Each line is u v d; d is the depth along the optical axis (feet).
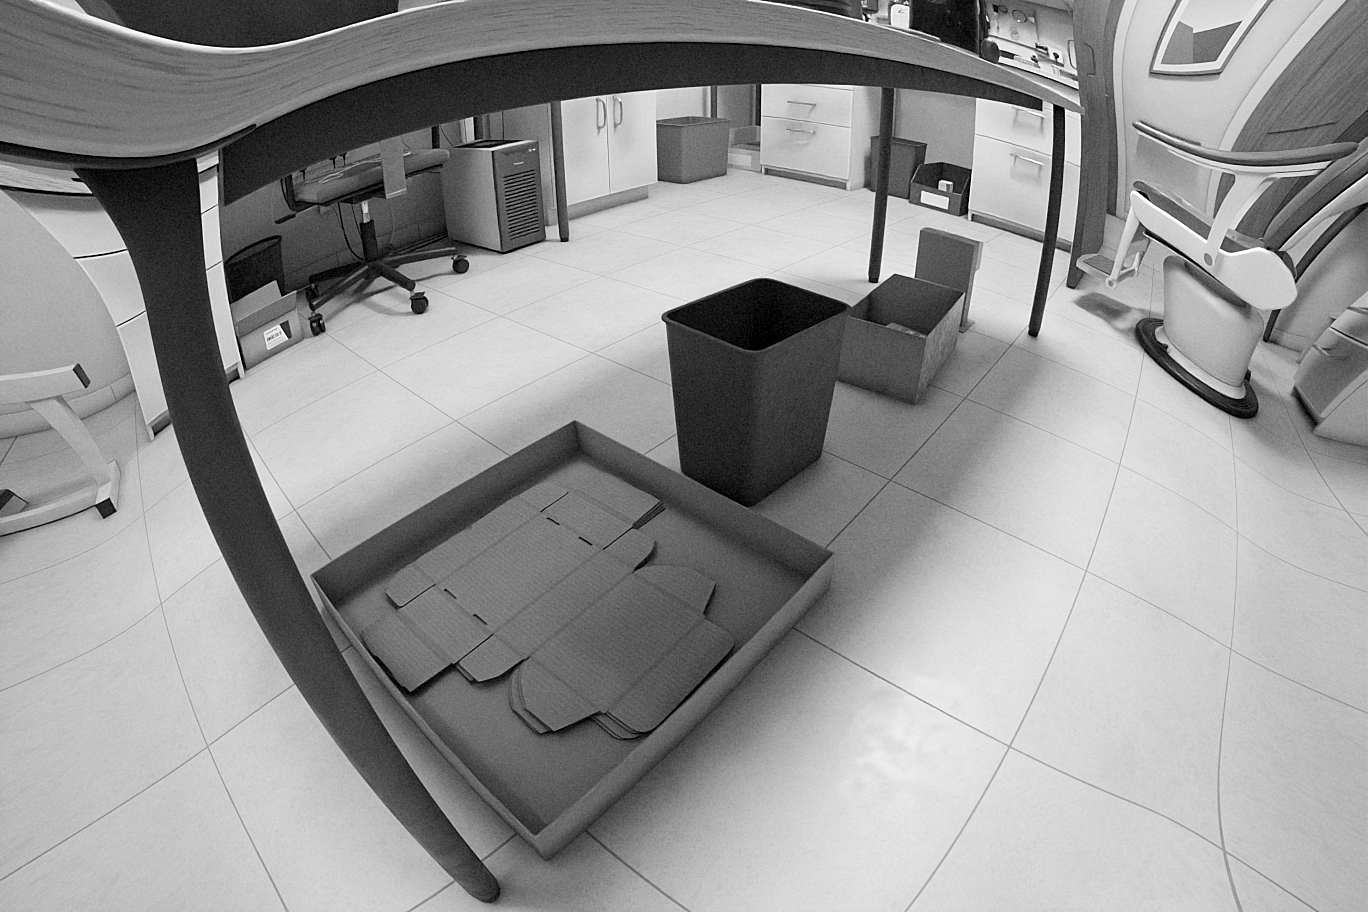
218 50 0.410
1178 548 3.270
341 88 0.680
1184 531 3.394
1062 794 2.124
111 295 3.487
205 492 0.789
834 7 1.285
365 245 6.217
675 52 1.429
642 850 2.102
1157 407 4.708
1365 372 4.123
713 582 3.148
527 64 1.147
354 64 0.551
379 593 3.092
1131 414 4.585
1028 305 6.386
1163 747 2.148
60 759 1.987
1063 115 4.383
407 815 1.391
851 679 2.729
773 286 3.861
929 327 5.442
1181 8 8.261
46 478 3.888
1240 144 8.506
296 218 6.774
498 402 4.649
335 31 0.496
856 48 1.309
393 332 5.772
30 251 4.254
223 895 1.600
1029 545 3.385
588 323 5.760
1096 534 3.433
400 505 3.691
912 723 2.525
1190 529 3.404
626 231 8.185
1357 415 4.257
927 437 4.266
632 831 2.166
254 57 0.434
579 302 6.177
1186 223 4.440
